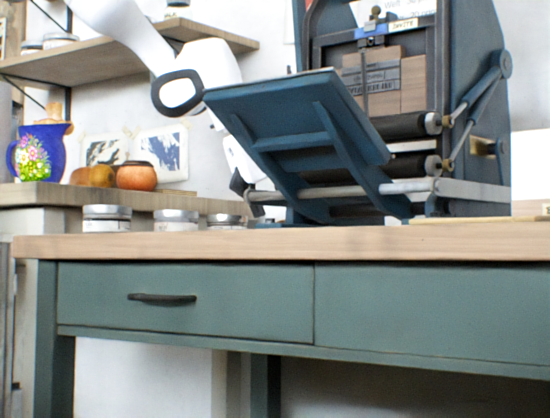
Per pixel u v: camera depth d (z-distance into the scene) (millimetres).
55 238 1432
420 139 1349
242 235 1171
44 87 2578
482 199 1301
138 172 1917
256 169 1695
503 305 971
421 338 1034
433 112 1318
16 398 2276
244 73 2134
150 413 2279
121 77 2429
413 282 1045
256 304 1201
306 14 1486
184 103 1672
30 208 1642
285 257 1122
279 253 1128
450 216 1293
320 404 1933
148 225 1835
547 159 1027
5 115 1845
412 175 1297
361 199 1577
